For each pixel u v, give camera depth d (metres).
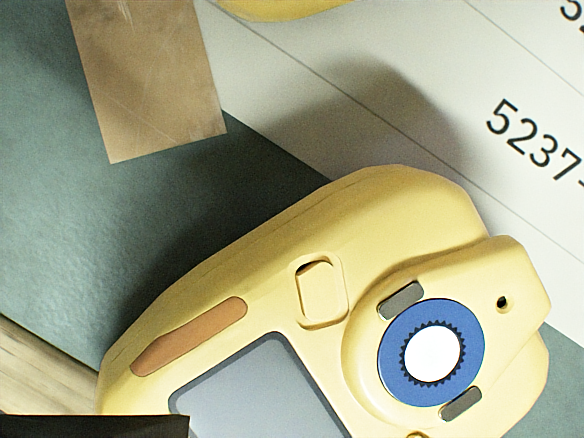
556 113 0.178
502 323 0.143
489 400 0.150
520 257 0.142
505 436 0.192
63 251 0.162
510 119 0.176
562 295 0.187
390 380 0.139
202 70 0.160
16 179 0.157
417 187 0.141
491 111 0.174
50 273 0.162
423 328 0.139
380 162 0.171
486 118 0.175
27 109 0.155
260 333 0.137
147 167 0.162
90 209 0.161
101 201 0.162
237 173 0.166
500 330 0.143
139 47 0.156
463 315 0.140
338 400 0.142
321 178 0.170
